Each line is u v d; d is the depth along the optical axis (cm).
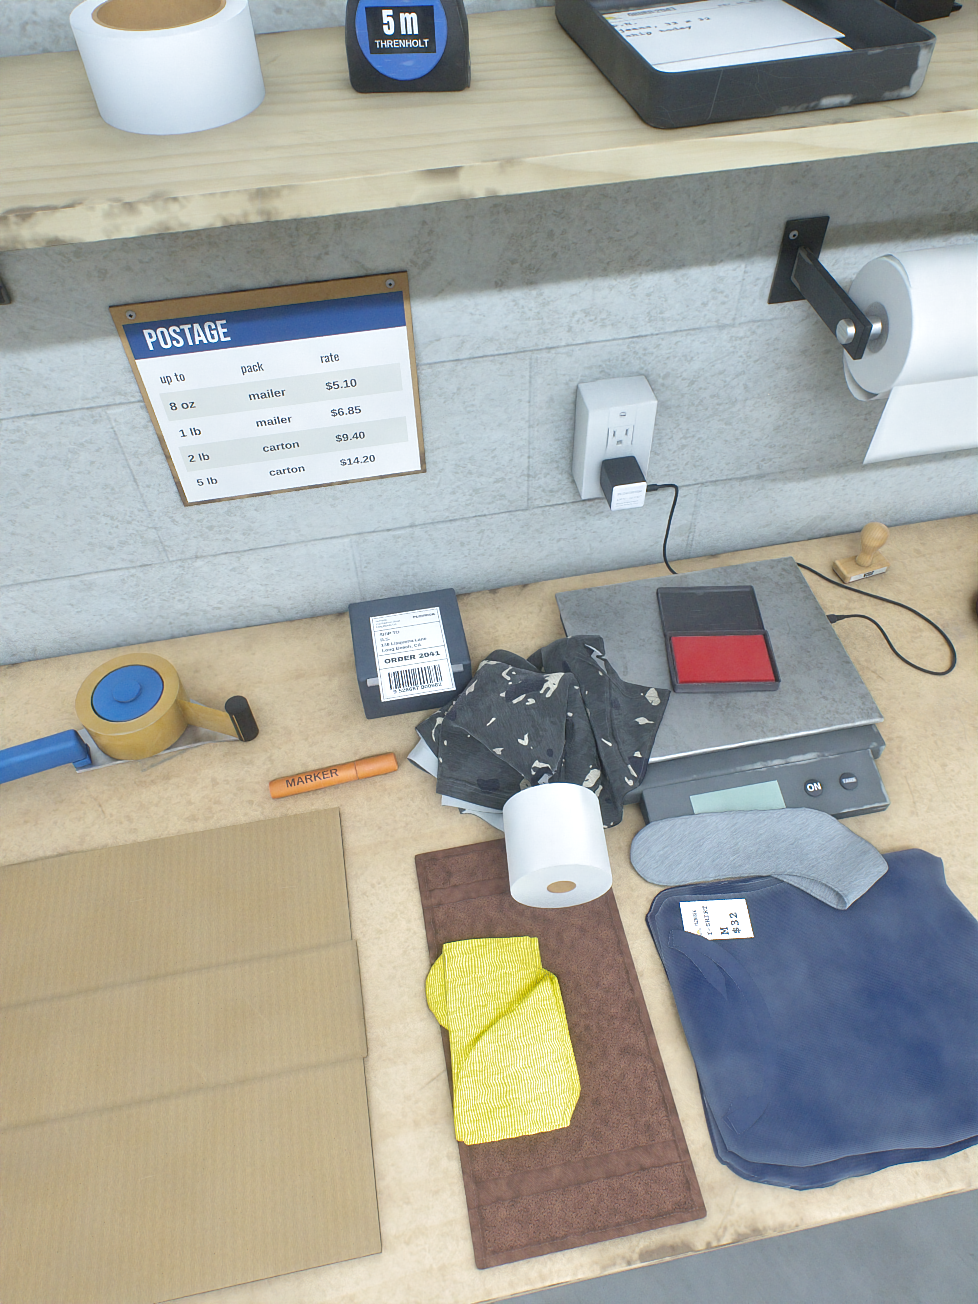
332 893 85.3
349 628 106.9
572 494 101.5
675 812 87.6
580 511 103.7
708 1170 70.9
